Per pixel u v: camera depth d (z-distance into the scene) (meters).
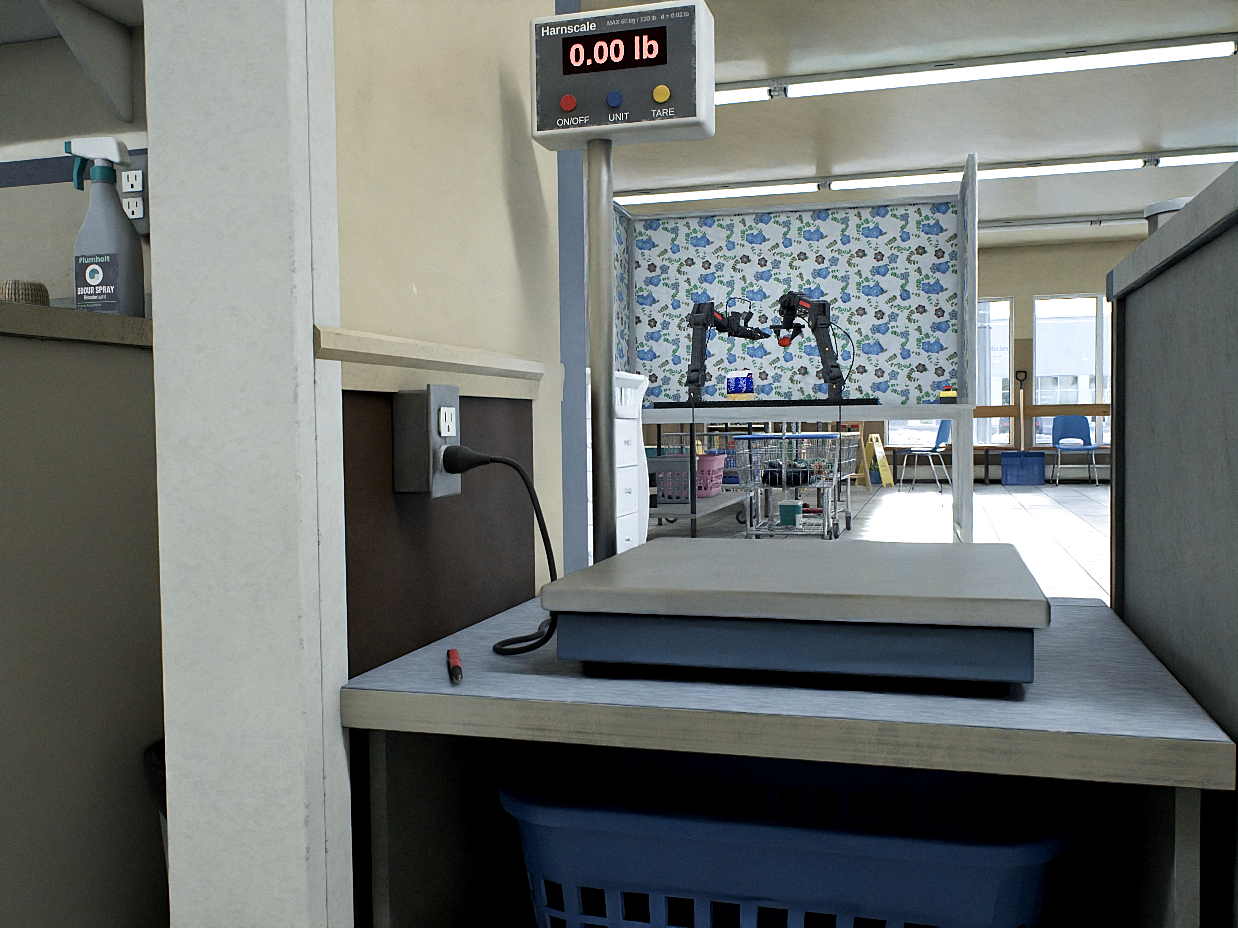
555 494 1.608
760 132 7.461
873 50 5.838
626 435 4.349
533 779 1.207
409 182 1.166
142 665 1.444
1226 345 0.880
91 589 1.358
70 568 1.325
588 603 1.005
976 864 0.961
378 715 0.995
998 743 0.847
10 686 1.239
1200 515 0.969
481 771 1.263
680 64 1.309
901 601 0.928
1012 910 0.984
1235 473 0.854
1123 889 1.095
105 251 1.514
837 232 5.670
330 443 0.990
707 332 5.856
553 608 1.016
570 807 1.066
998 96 6.700
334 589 0.997
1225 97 6.785
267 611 0.955
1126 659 1.077
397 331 1.139
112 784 1.392
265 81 0.935
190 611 0.977
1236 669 0.852
